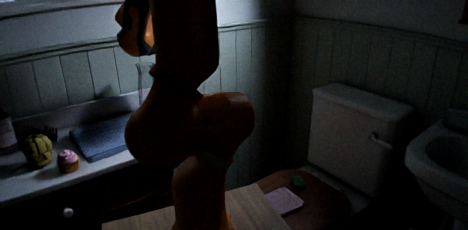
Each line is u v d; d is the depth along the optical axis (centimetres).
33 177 83.0
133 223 80.9
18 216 78.3
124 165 91.3
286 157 198.3
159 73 50.4
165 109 50.7
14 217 77.7
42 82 104.3
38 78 103.1
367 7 131.1
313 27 155.7
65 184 82.3
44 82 104.7
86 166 88.5
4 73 95.8
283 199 123.5
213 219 62.7
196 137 53.7
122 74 120.5
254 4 149.0
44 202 82.2
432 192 83.7
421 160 84.4
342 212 118.4
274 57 166.2
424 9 111.3
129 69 121.5
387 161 121.6
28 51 97.3
